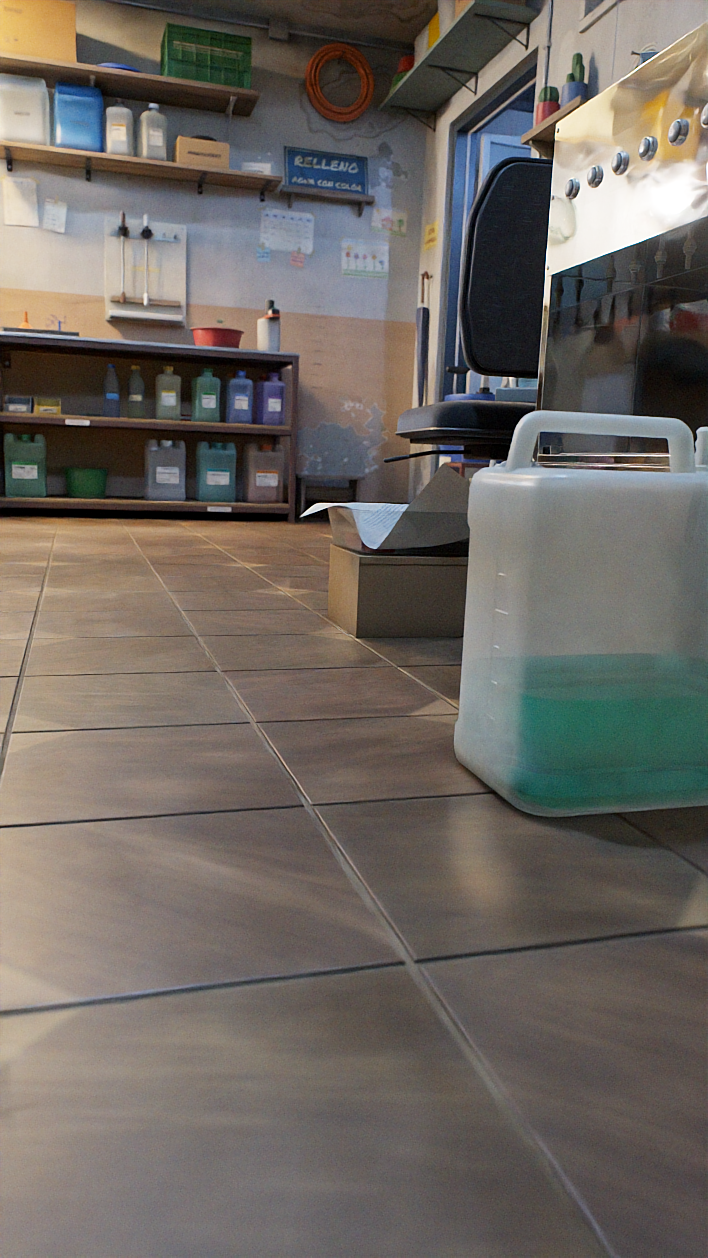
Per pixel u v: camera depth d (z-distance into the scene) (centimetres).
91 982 57.3
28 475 453.0
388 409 539.0
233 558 306.6
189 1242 38.6
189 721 114.7
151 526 427.5
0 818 82.2
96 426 491.5
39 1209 40.0
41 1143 43.8
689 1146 45.3
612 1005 57.0
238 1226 39.5
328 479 536.6
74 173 470.2
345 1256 38.2
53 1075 48.6
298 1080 49.0
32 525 407.0
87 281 481.2
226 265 499.0
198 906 67.5
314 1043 52.1
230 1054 50.9
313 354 520.9
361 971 60.2
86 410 492.8
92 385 491.3
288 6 469.1
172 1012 54.5
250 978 58.5
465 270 185.0
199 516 513.6
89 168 467.8
